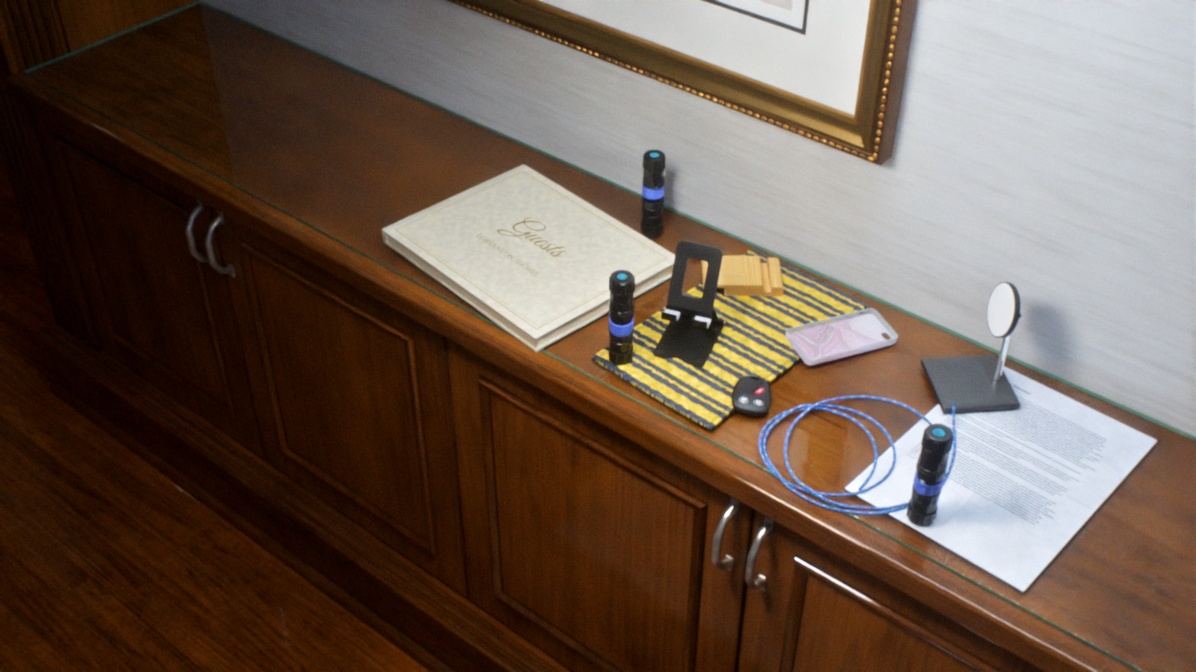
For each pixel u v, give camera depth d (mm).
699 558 1598
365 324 1849
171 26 2319
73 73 2185
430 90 2089
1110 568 1353
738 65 1631
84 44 2249
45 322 2892
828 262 1727
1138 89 1344
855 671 1517
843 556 1394
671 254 1736
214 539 2399
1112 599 1321
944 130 1515
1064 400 1543
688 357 1593
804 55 1559
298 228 1823
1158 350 1476
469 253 1739
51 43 2208
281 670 2175
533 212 1813
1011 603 1318
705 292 1575
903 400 1553
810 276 1726
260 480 2283
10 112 2254
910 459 1467
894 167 1585
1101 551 1370
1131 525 1399
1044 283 1529
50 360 2792
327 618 2258
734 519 1524
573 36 1768
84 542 2394
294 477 2257
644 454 1575
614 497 1661
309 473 2210
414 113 2080
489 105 2014
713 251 1562
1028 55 1403
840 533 1385
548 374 1584
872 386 1572
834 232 1696
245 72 2186
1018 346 1597
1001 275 1562
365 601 2239
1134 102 1353
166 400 2430
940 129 1518
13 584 2318
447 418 1831
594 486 1678
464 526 1952
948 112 1500
